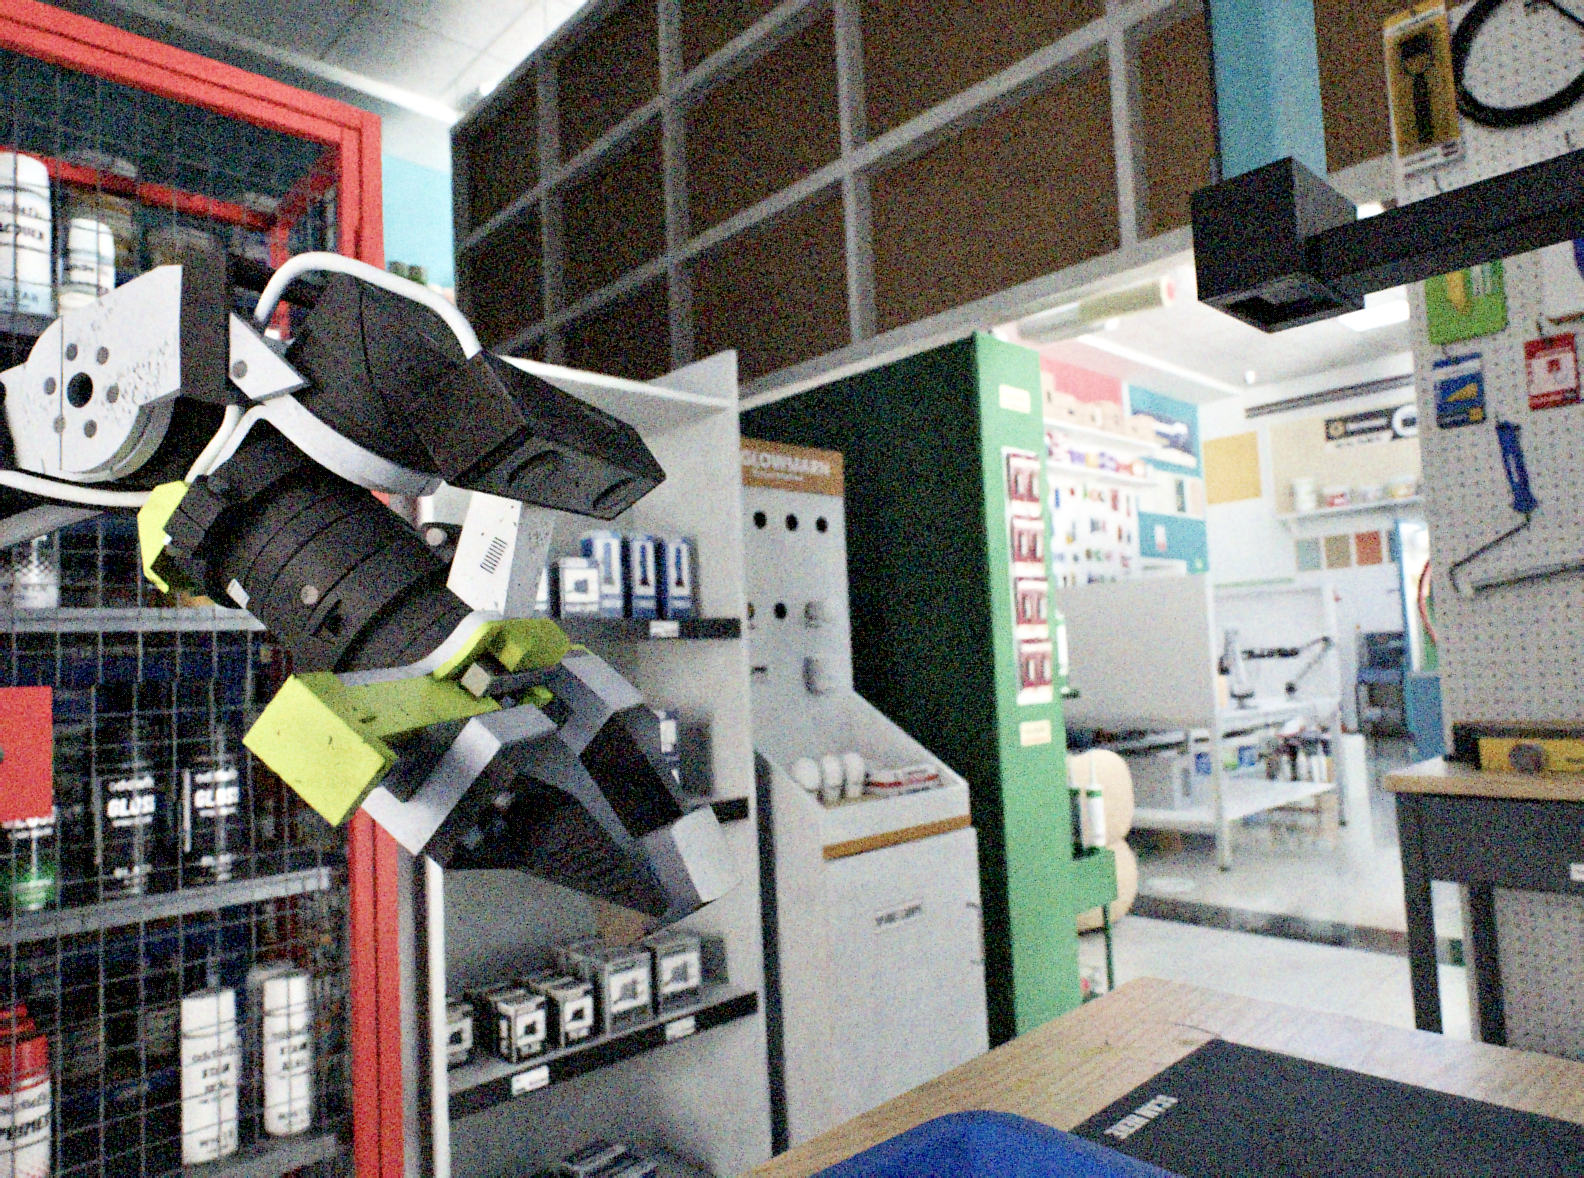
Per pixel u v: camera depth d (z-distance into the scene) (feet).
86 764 4.432
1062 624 9.583
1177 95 8.355
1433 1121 1.620
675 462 6.951
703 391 6.736
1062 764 9.169
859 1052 6.367
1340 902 14.229
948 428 8.979
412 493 1.105
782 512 7.864
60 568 10.799
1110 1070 1.983
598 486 1.142
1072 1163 0.855
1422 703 23.533
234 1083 4.475
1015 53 9.500
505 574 1.067
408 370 1.024
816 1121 6.370
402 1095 5.163
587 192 14.838
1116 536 37.161
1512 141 6.435
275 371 1.023
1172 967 11.683
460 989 6.172
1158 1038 2.134
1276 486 40.949
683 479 6.884
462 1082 5.103
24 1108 3.800
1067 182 9.089
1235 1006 2.302
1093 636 18.265
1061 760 9.163
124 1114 4.910
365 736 0.810
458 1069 5.272
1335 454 39.363
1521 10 6.407
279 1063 4.597
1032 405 9.291
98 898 4.177
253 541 1.057
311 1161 4.522
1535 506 6.160
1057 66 8.897
